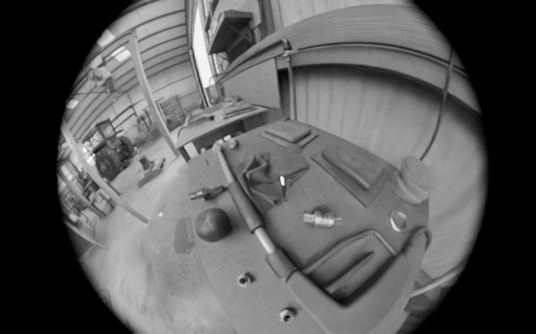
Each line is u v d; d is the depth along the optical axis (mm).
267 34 425
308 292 80
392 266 67
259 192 216
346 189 215
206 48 1072
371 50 136
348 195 205
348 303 58
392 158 314
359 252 121
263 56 441
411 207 135
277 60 422
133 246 598
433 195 156
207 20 598
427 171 110
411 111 177
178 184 1457
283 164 282
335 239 149
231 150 395
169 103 6373
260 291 105
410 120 194
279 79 627
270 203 217
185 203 1173
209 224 140
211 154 397
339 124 479
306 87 512
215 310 367
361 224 155
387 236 120
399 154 276
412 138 204
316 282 106
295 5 195
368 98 291
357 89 314
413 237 83
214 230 138
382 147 338
